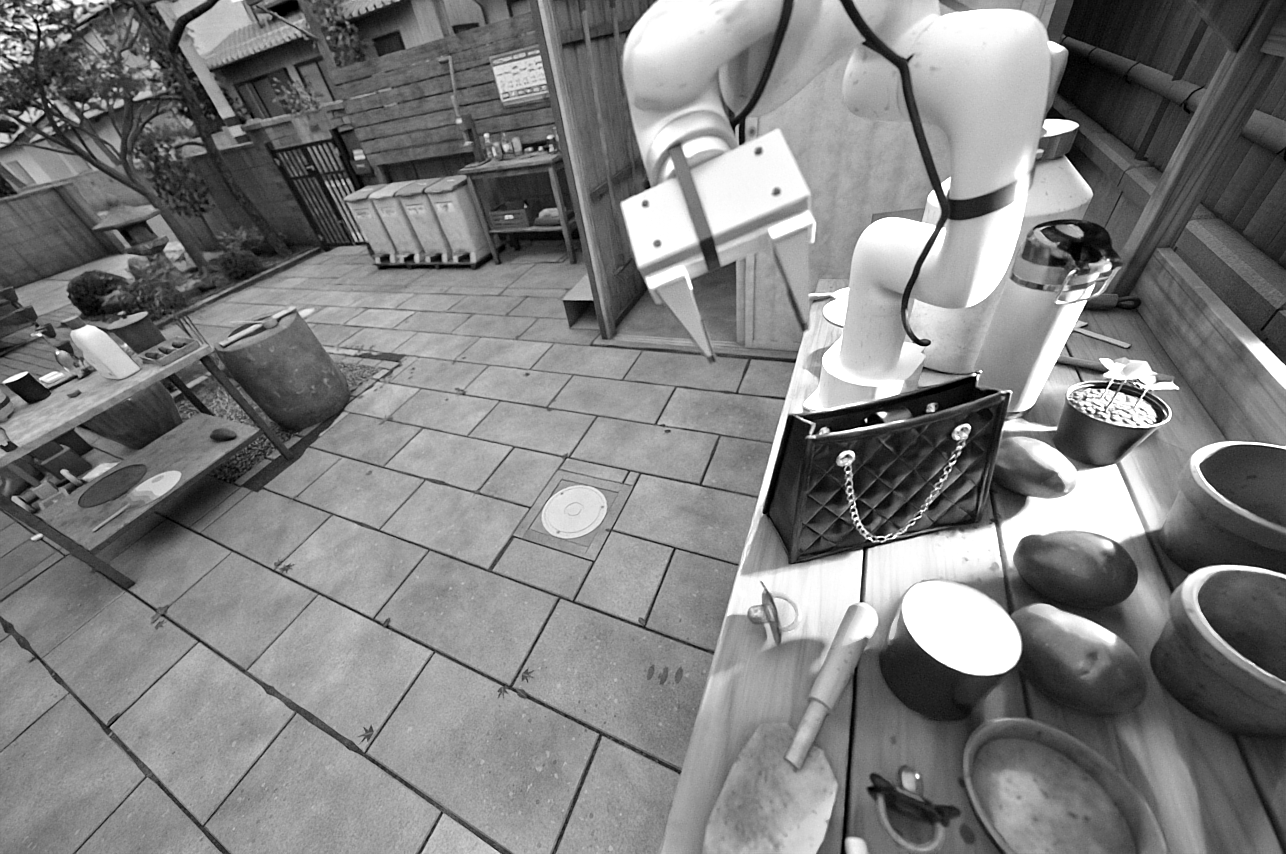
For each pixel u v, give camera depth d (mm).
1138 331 753
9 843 1263
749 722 439
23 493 2679
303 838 1148
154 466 2190
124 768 1362
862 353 655
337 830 1148
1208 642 346
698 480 1805
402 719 1322
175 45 4584
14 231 7976
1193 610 360
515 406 2433
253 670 1529
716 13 331
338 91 4252
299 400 2522
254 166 5698
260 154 5349
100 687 1587
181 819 1230
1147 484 549
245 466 2475
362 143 4514
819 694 413
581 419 2242
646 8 2673
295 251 6101
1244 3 599
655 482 1841
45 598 1975
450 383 2743
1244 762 363
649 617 1421
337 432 2556
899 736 411
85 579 2020
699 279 3208
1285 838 327
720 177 359
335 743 1306
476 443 2249
